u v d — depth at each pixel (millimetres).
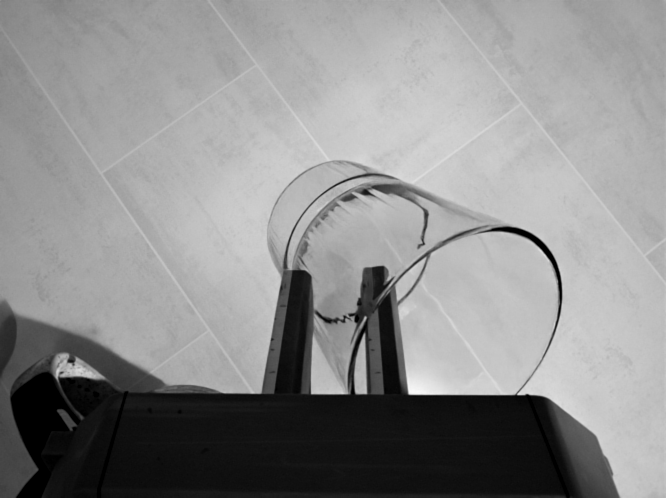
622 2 336
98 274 320
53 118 331
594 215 321
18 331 317
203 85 333
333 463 105
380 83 332
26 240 323
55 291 319
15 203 326
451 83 331
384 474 103
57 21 339
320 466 105
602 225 320
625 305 314
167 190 325
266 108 331
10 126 331
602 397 309
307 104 331
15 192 326
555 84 330
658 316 313
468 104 330
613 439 306
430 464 104
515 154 326
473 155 326
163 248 321
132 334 316
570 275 317
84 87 334
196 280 319
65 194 326
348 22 336
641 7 336
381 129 328
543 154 325
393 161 326
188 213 324
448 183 324
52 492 112
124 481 103
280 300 163
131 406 117
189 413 115
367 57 334
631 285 316
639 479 303
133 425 113
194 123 330
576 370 310
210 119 330
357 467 104
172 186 326
